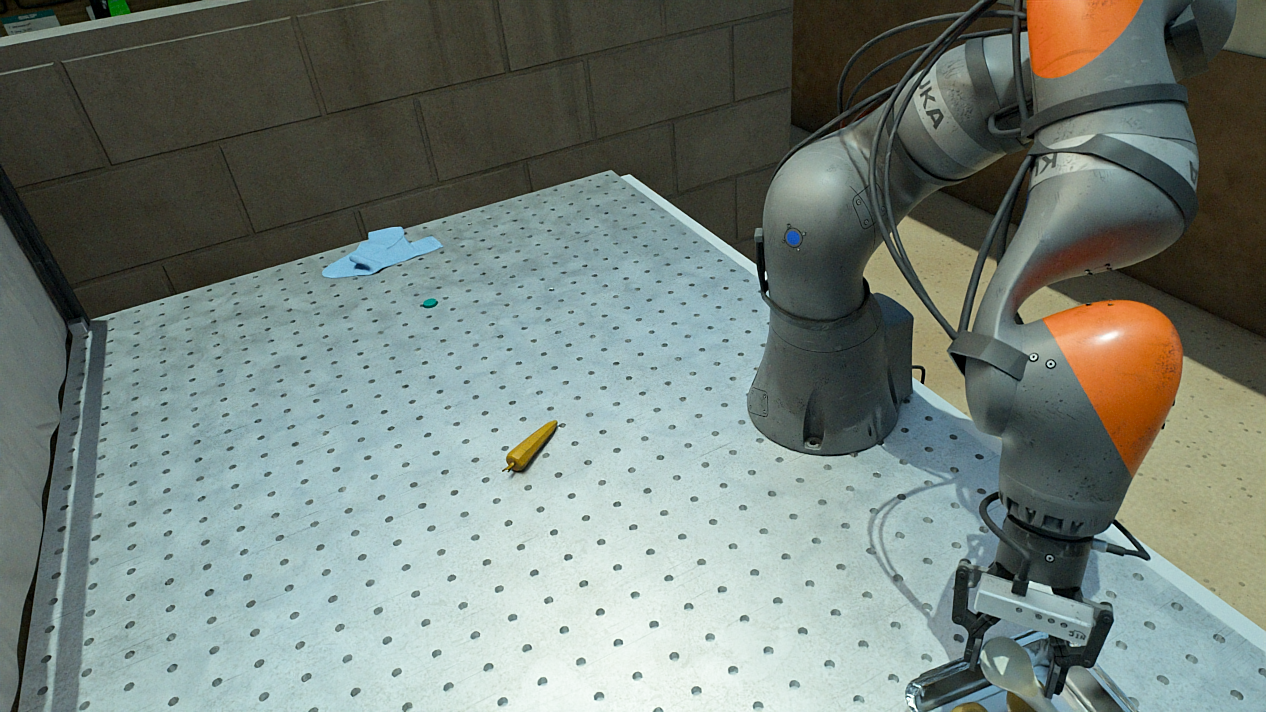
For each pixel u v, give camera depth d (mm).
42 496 1381
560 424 1313
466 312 1619
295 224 1945
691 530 1104
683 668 933
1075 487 664
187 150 1755
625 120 2243
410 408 1377
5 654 987
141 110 1673
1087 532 678
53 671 996
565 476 1210
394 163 1987
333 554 1120
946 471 1155
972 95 846
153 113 1686
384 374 1465
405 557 1105
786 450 1218
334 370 1489
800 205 1007
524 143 2129
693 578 1037
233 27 1685
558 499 1172
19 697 1068
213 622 1053
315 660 981
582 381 1400
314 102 1830
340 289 1739
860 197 998
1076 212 678
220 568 1115
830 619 971
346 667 970
